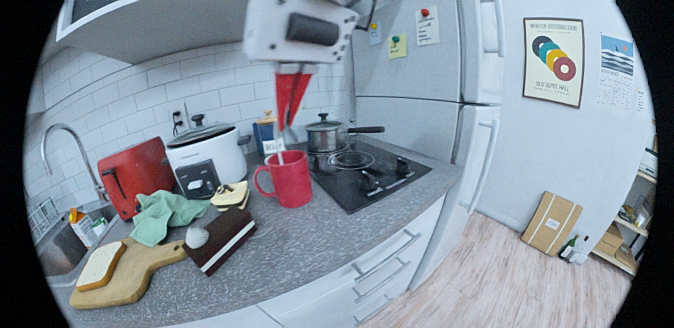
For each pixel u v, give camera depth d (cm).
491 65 36.4
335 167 46.8
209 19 27.7
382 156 52.2
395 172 41.6
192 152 28.2
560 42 37.3
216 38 40.2
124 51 18.7
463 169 41.0
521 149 88.7
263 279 17.0
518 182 94.4
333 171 44.6
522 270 63.2
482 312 52.3
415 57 46.6
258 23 9.8
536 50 55.6
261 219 28.3
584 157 42.0
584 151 41.7
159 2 13.0
